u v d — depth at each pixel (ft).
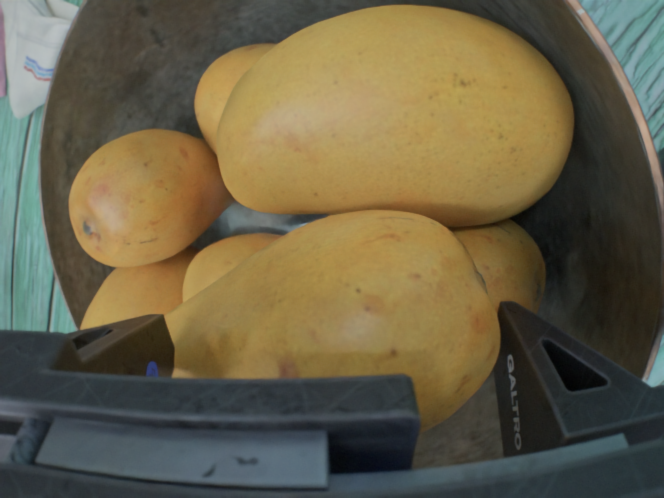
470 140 0.321
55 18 1.015
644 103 0.536
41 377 0.185
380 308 0.269
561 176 0.503
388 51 0.305
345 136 0.330
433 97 0.307
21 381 0.181
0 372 0.185
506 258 0.454
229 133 0.370
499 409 0.360
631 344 0.342
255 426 0.173
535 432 0.283
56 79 0.576
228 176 0.399
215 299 0.370
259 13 0.642
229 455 0.164
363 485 0.170
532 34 0.376
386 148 0.330
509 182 0.355
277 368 0.289
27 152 1.402
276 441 0.171
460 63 0.303
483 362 0.294
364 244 0.295
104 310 0.636
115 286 0.666
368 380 0.187
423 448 0.661
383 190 0.361
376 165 0.341
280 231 0.883
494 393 0.616
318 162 0.350
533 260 0.481
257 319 0.305
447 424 0.663
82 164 0.719
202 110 0.624
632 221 0.333
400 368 0.267
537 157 0.343
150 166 0.549
